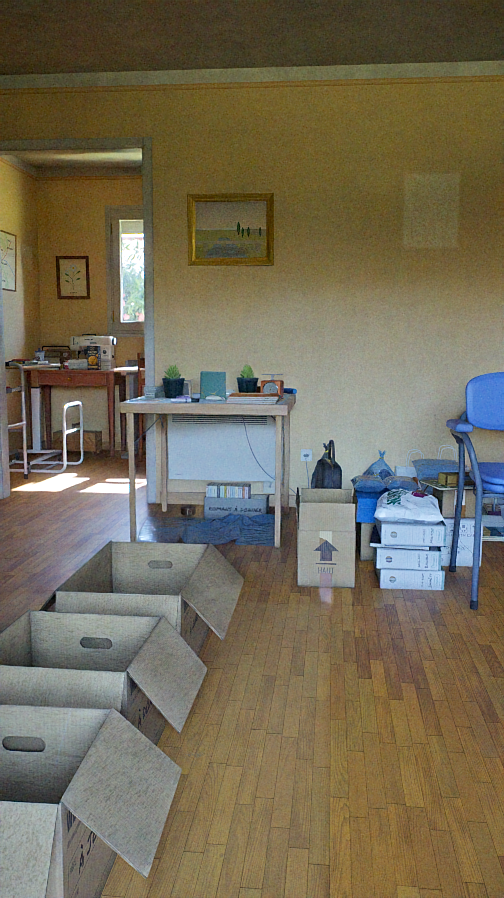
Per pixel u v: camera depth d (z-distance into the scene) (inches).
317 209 170.79
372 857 57.21
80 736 56.02
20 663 74.01
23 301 257.57
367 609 110.94
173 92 170.43
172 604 80.80
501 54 159.28
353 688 85.36
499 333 170.53
